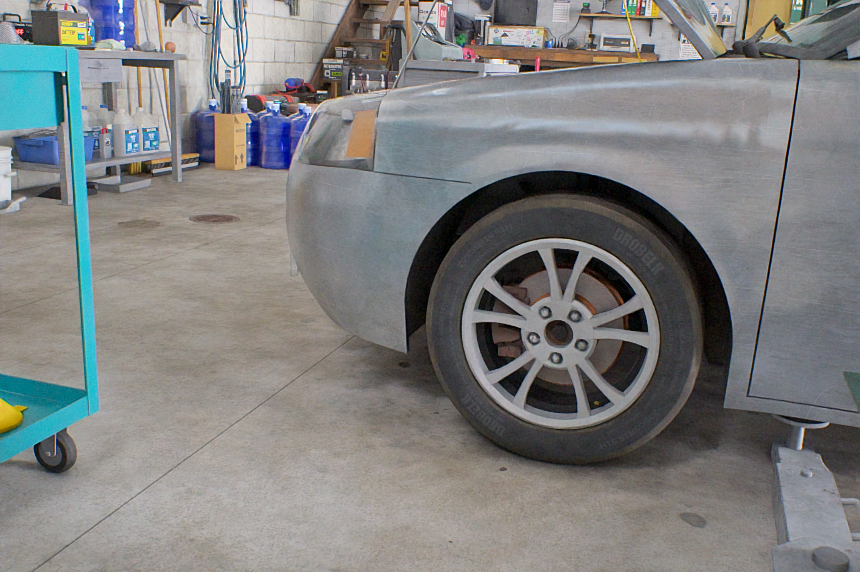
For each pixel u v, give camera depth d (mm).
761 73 1649
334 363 2537
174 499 1732
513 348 1994
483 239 1876
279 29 7933
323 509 1723
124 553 1540
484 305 1967
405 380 2433
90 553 1535
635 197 2087
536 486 1862
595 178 2012
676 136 1694
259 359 2538
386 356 2619
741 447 2110
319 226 2094
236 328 2807
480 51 9740
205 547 1572
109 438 1983
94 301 3018
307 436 2047
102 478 1800
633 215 1802
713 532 1713
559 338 1921
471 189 1842
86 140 5001
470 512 1741
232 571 1504
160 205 4876
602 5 9835
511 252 1870
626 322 1937
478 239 1880
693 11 1937
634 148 1728
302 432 2067
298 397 2274
